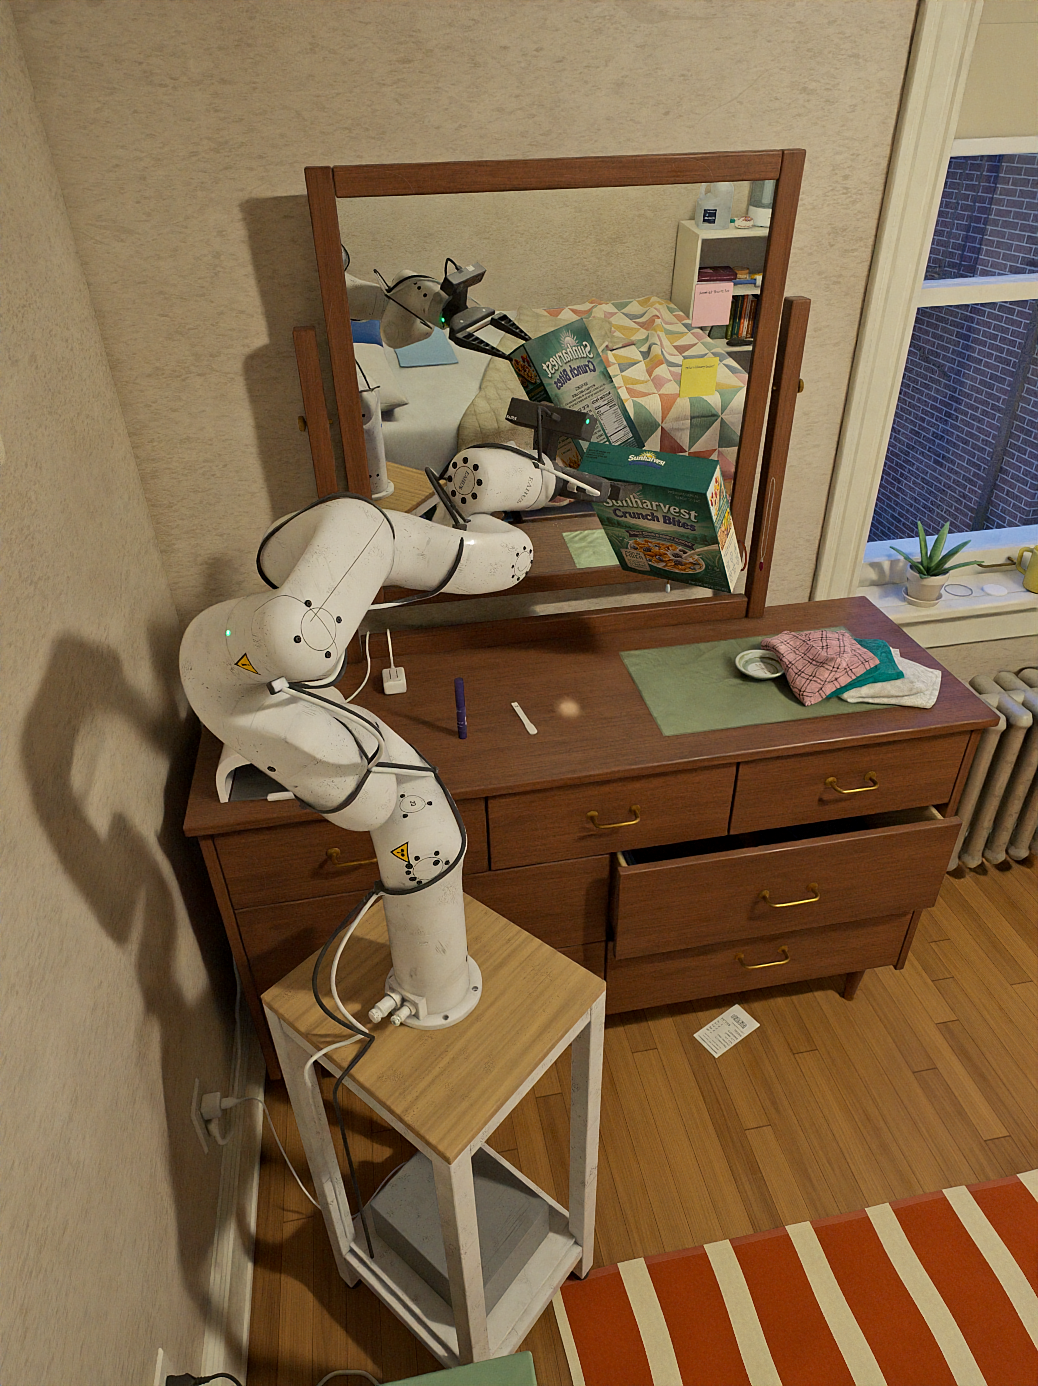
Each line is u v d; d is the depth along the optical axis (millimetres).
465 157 1395
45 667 1035
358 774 888
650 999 1837
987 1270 1577
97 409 1367
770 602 1962
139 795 1338
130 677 1365
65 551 1149
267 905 1502
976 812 2137
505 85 1354
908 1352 1478
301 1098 1242
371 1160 1769
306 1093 1248
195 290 1427
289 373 1520
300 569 784
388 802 920
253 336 1479
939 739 1576
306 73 1301
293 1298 1569
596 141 1416
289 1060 1192
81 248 1368
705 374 1565
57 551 1120
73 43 1237
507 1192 1462
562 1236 1499
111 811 1203
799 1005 2048
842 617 1853
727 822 1593
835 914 1714
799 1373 1456
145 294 1417
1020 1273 1572
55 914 979
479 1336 1239
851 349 1680
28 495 1048
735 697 1613
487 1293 1366
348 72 1310
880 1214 1660
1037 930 2216
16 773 924
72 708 1105
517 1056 1065
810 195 1519
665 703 1602
